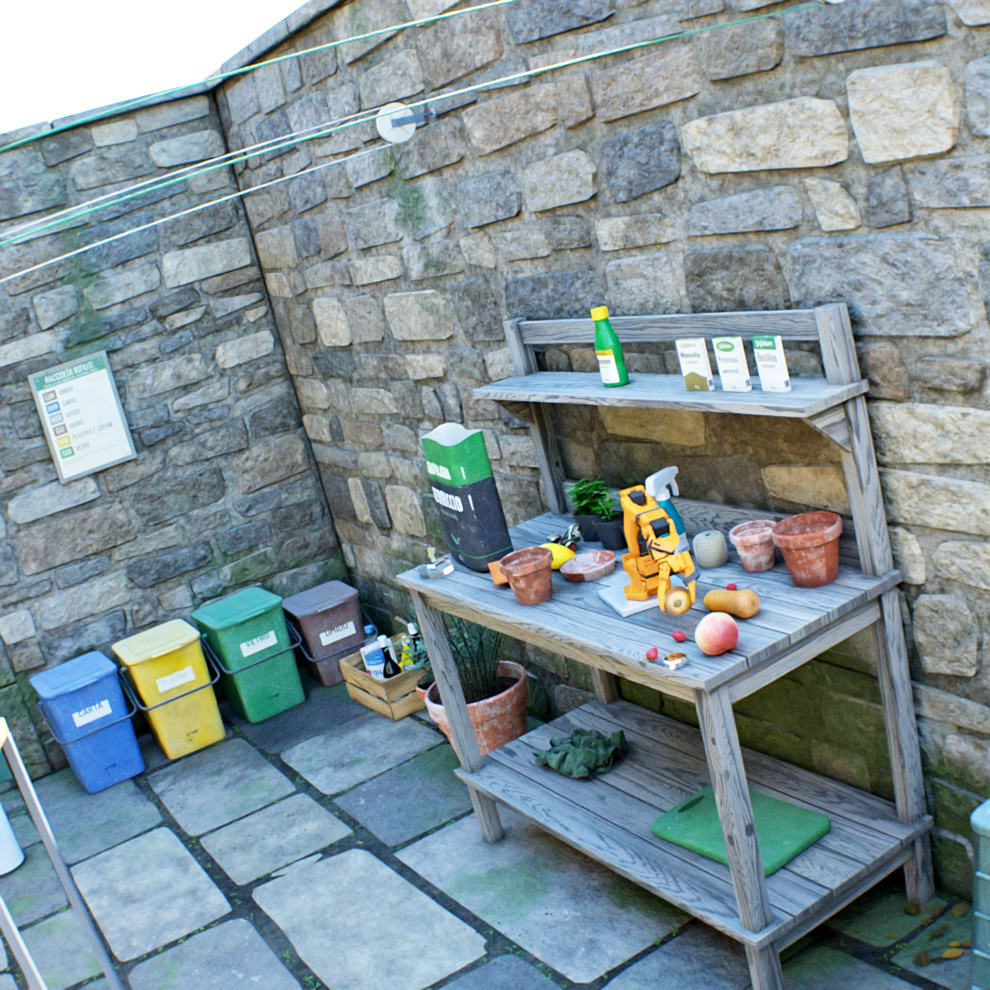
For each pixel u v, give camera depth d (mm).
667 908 3023
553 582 3021
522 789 3340
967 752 2531
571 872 3306
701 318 2753
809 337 2476
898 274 2269
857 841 2663
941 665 2516
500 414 3805
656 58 2633
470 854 3535
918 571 2497
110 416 4904
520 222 3357
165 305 4984
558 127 3050
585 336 3178
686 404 2645
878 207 2252
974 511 2302
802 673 2957
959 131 2026
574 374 3298
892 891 2813
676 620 2585
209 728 4815
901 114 2108
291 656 4974
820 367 2547
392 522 4889
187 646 4722
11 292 4662
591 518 3214
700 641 2343
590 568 3028
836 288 2423
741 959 2738
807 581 2550
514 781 3397
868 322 2386
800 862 2652
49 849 2691
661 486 2893
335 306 4609
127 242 4877
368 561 5250
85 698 4547
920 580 2503
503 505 4026
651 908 3042
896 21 2034
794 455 2731
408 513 4695
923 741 2652
